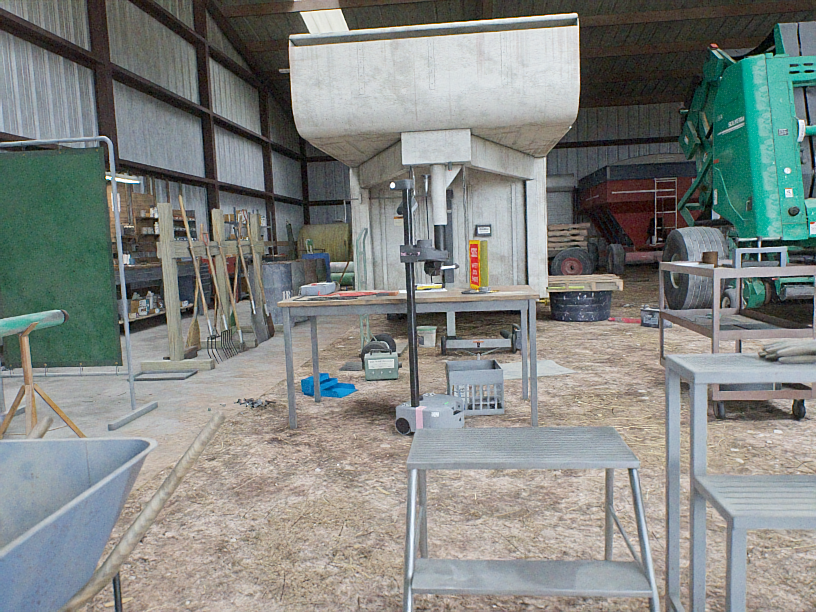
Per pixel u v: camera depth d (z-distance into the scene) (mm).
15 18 7194
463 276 6711
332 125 4578
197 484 2886
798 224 6431
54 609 1251
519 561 1590
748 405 3792
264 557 2182
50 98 8076
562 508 2474
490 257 6662
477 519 2409
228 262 11786
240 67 14347
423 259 3315
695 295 7589
